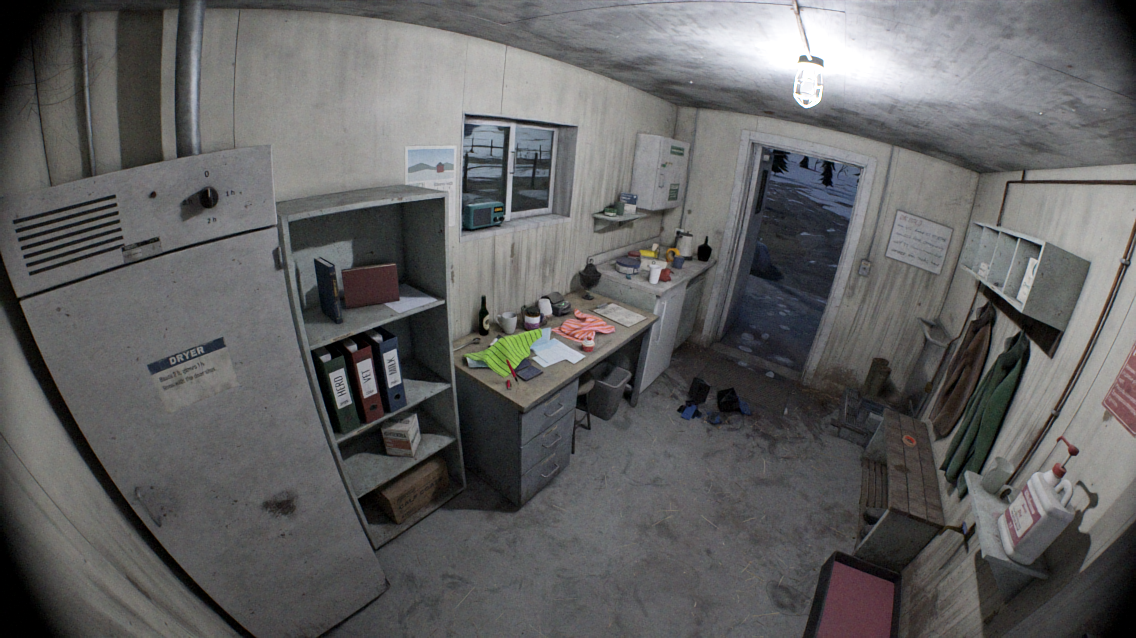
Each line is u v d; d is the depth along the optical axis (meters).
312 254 1.250
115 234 0.395
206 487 0.646
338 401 1.213
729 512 1.987
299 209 0.957
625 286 2.711
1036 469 0.760
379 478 1.471
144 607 0.343
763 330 4.360
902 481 1.576
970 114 0.949
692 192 3.462
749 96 2.149
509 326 2.112
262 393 0.760
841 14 0.688
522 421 1.644
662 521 1.925
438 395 1.763
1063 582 0.421
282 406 0.814
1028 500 0.604
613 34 1.337
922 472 1.623
